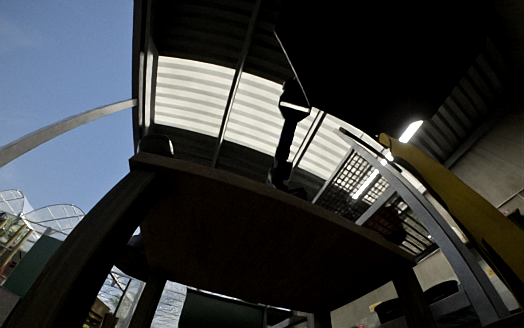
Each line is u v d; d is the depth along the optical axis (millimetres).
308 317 1336
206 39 1214
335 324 3362
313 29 83
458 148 1296
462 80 779
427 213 286
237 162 2507
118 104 1351
